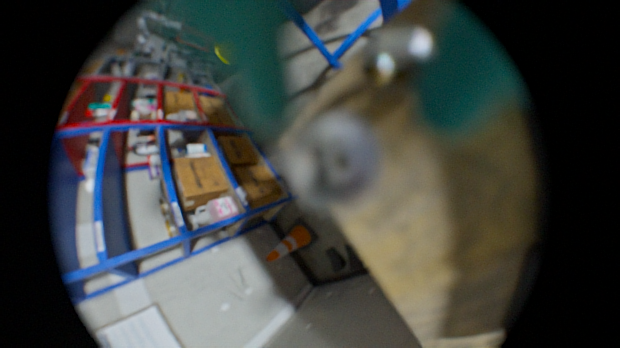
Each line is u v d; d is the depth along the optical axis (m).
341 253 1.122
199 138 1.114
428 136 0.060
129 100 0.838
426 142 0.062
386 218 0.085
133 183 0.724
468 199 0.051
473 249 0.050
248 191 0.972
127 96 0.739
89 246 0.322
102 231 0.263
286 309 0.975
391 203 0.081
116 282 0.370
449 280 0.061
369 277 0.852
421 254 0.073
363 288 0.781
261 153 1.289
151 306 0.443
